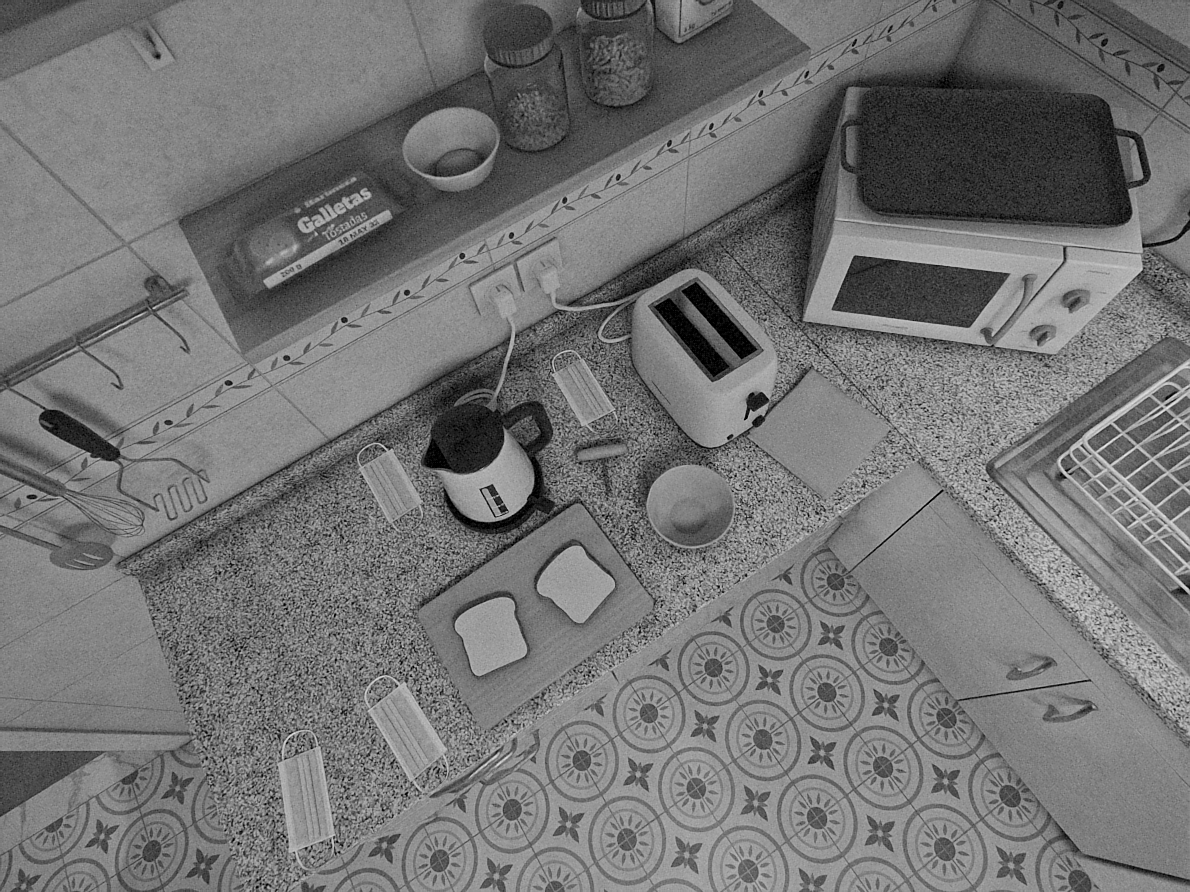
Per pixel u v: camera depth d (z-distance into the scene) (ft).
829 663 6.270
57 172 2.185
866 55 4.062
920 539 4.708
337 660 3.698
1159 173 3.925
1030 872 5.506
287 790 3.448
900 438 3.972
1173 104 3.683
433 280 3.508
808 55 2.648
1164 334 4.115
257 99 2.349
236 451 3.689
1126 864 4.693
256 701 3.642
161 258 2.602
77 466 3.160
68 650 4.256
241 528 4.061
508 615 3.631
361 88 2.521
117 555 3.816
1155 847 4.233
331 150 2.603
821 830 5.736
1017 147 3.683
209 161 2.421
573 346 4.404
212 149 2.395
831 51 3.851
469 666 3.539
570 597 3.645
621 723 6.197
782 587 6.584
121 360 2.852
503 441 3.386
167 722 5.901
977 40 4.438
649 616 3.666
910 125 3.806
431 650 3.681
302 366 3.466
